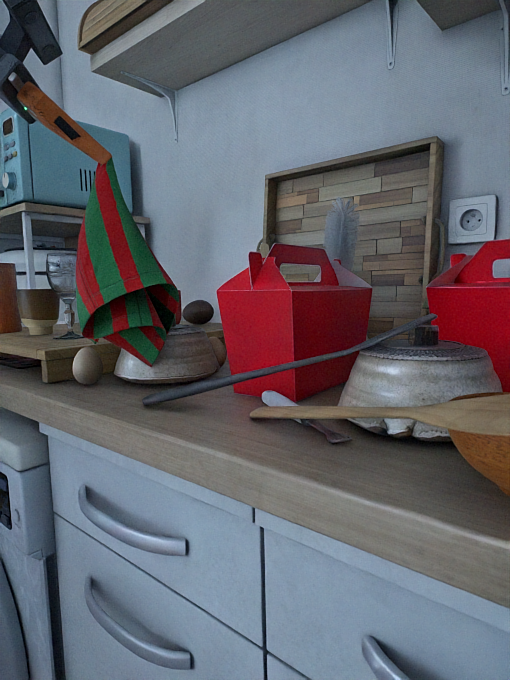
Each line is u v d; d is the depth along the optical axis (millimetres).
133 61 1126
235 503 386
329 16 954
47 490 652
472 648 276
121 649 561
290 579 367
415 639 300
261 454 380
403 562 284
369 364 422
